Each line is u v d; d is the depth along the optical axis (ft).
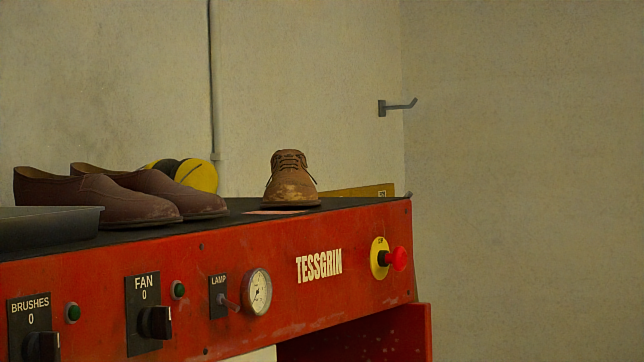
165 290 6.222
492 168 11.360
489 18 11.306
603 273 10.997
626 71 10.834
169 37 8.788
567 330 11.150
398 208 8.270
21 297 5.383
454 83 11.468
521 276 11.298
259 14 9.723
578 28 10.985
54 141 7.821
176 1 8.857
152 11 8.633
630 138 10.847
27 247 5.745
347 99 10.838
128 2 8.422
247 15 9.587
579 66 10.997
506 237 11.337
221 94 9.161
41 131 7.726
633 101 10.822
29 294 5.439
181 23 8.903
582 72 10.989
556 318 11.186
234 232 6.717
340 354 8.617
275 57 9.905
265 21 9.792
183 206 6.874
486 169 11.383
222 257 6.624
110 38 8.268
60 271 5.600
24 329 5.394
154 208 6.519
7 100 7.489
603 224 10.976
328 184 10.563
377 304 8.023
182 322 6.334
